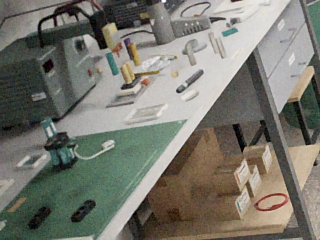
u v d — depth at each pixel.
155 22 2.631
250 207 3.038
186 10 2.988
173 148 1.909
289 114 3.988
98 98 2.362
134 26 3.002
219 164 3.068
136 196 1.729
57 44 2.287
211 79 2.222
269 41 2.694
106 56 2.492
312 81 3.744
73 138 2.113
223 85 2.216
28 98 2.261
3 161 2.128
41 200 1.821
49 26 2.713
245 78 2.641
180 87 2.192
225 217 2.991
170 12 2.967
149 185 1.786
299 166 3.221
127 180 1.783
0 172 2.062
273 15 2.648
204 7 2.950
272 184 3.150
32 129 2.291
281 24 2.822
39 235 1.664
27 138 2.235
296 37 2.956
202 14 2.869
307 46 3.063
